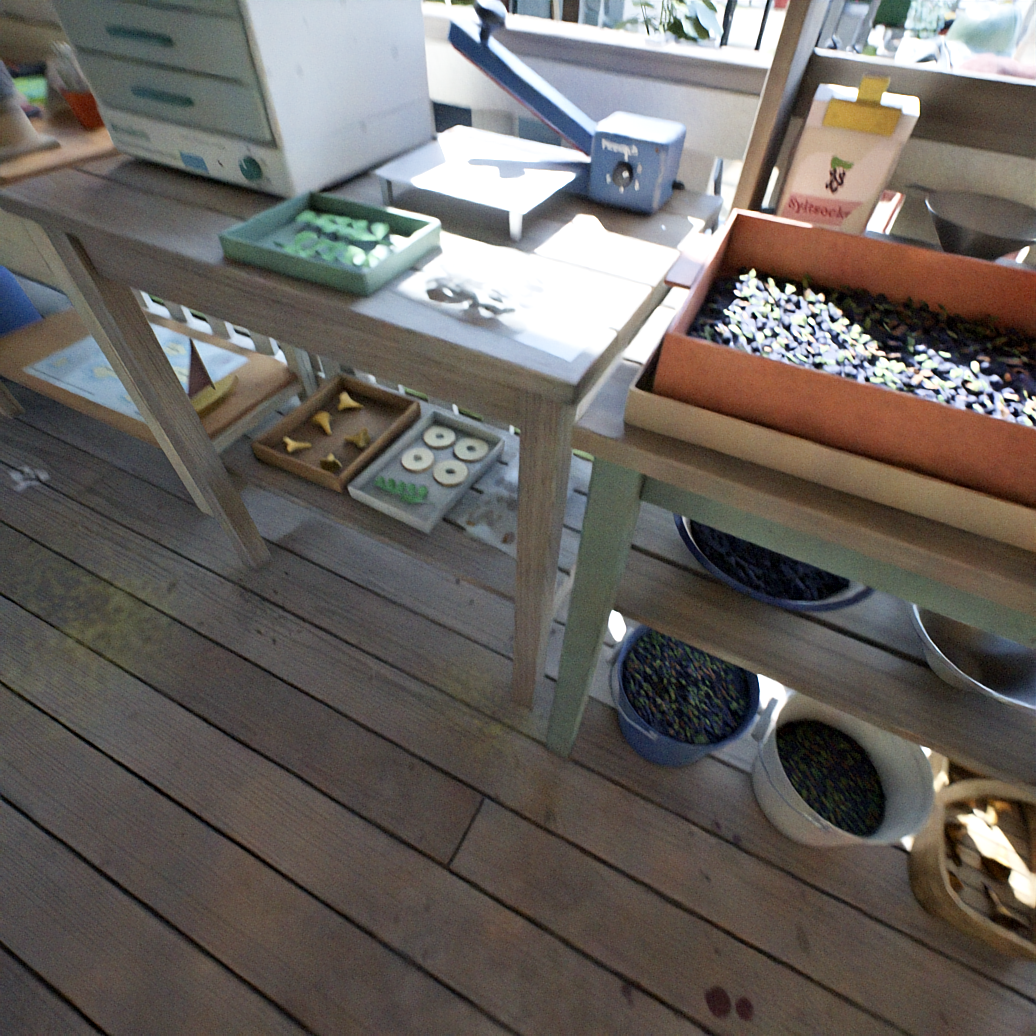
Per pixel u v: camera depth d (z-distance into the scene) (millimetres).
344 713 1027
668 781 973
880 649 674
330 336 605
